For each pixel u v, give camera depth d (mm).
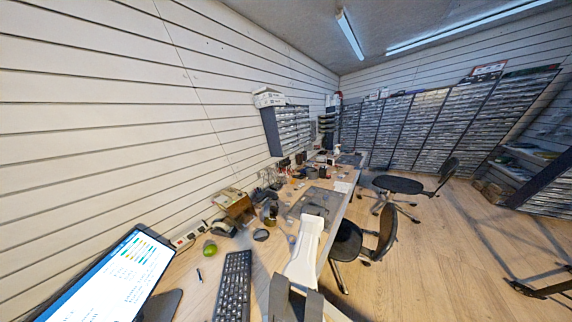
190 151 667
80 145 409
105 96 426
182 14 529
